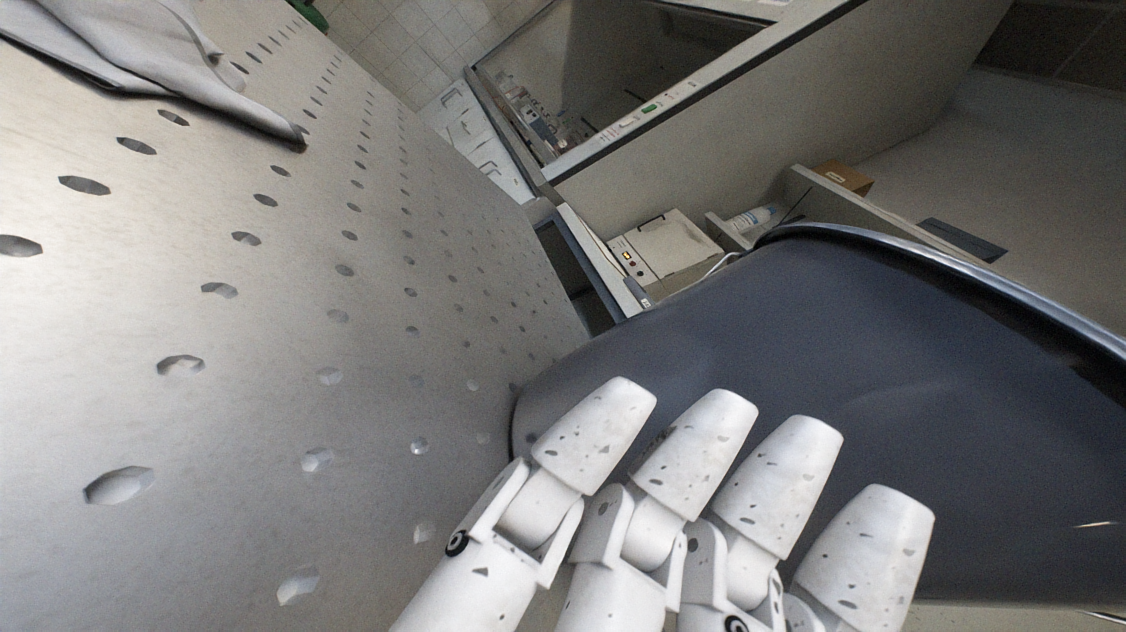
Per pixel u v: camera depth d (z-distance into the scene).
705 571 0.052
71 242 0.116
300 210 0.215
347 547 0.123
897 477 0.113
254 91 0.257
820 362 0.132
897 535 0.055
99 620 0.077
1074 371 0.096
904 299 0.125
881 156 1.192
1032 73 1.056
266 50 0.319
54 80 0.145
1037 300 0.098
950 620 0.424
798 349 0.139
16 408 0.086
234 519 0.105
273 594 0.101
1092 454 0.093
